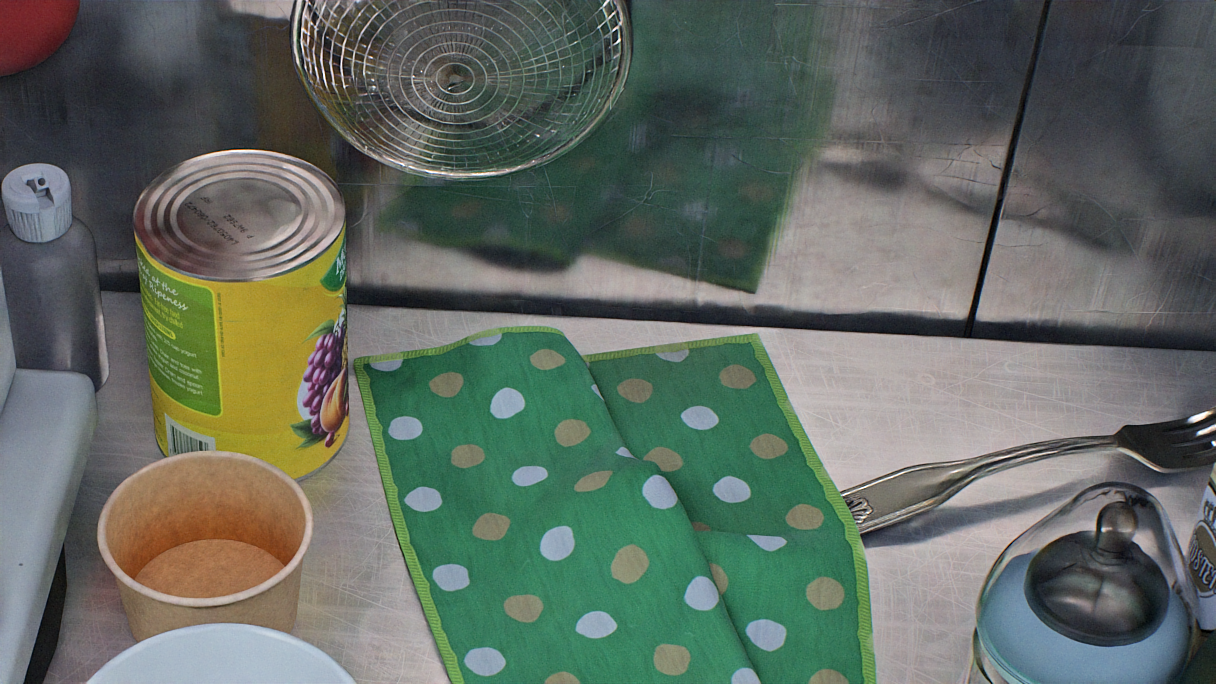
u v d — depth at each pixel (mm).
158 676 687
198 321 750
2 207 881
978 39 766
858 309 856
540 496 781
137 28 812
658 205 834
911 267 838
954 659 729
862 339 851
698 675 721
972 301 846
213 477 760
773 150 810
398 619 753
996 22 760
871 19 766
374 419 827
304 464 801
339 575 770
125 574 713
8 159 863
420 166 802
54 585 762
